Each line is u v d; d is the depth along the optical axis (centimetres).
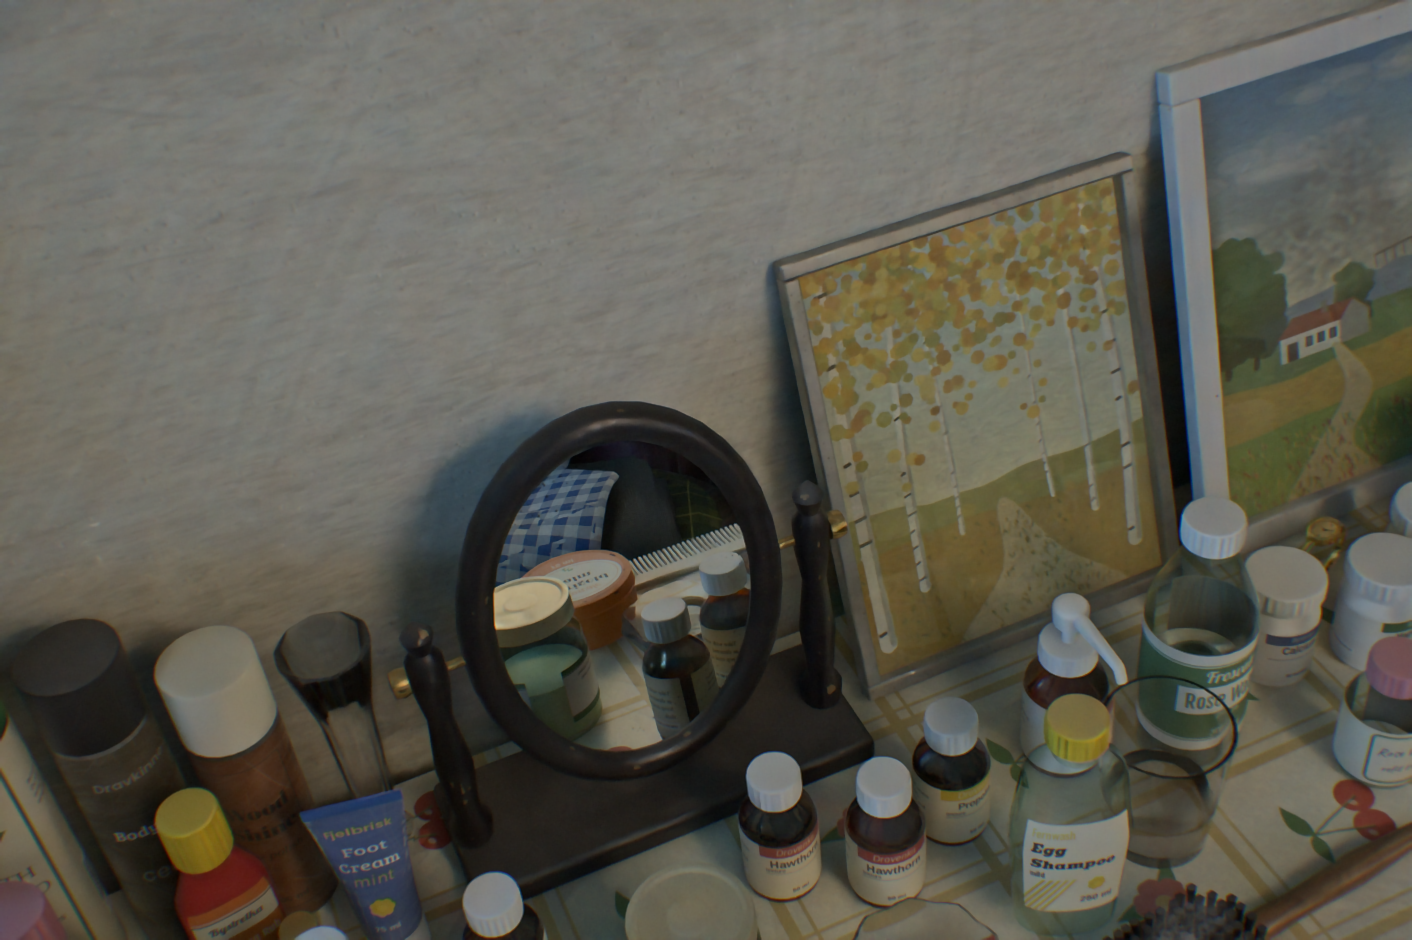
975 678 103.1
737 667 94.1
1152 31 94.2
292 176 78.2
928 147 92.4
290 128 76.8
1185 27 95.0
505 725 89.2
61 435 81.0
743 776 96.5
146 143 74.5
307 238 80.3
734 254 91.2
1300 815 93.1
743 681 94.1
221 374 82.7
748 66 84.8
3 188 73.0
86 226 75.5
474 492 93.4
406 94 78.2
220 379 82.8
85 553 85.4
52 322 77.5
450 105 79.4
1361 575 96.6
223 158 76.3
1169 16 94.1
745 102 86.0
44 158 73.0
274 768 86.7
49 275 76.2
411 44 76.8
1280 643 97.6
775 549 90.8
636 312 90.8
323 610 93.8
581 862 93.2
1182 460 117.5
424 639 84.3
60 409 80.2
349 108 77.4
